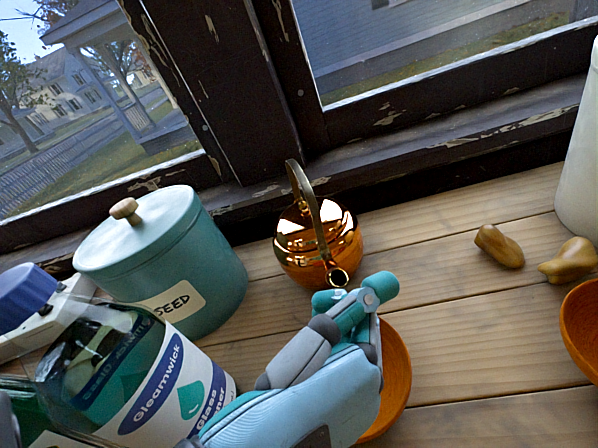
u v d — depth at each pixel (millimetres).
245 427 133
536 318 283
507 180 447
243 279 446
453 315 313
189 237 347
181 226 335
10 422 68
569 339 215
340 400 148
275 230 381
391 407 245
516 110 446
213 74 429
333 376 152
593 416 216
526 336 274
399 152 465
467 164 507
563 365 247
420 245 405
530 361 257
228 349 376
